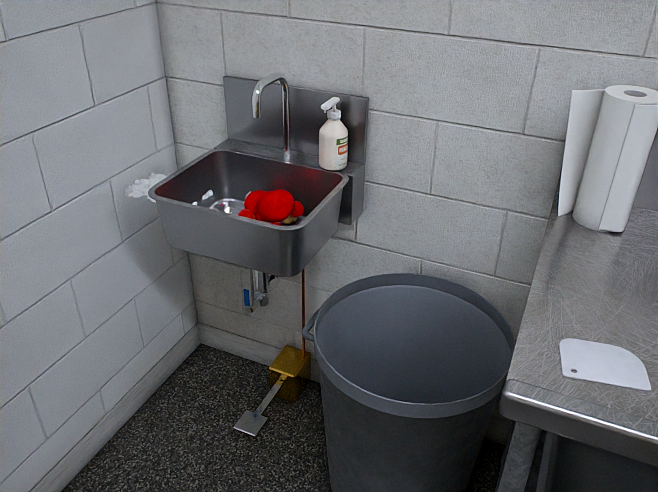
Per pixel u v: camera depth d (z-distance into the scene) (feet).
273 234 4.374
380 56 4.755
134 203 5.710
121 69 5.150
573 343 3.123
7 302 4.599
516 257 5.126
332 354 5.427
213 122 5.740
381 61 4.772
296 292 6.384
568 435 2.739
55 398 5.323
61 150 4.747
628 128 3.733
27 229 4.616
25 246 4.635
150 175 5.777
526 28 4.226
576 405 2.715
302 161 5.273
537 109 4.462
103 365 5.834
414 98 4.809
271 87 5.234
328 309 5.208
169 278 6.534
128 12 5.073
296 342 6.762
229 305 6.920
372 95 4.943
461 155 4.881
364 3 4.603
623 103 3.691
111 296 5.710
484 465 5.992
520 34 4.260
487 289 5.399
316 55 4.973
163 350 6.749
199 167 5.271
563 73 4.270
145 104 5.534
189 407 6.567
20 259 4.619
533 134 4.564
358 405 4.395
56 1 4.387
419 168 5.091
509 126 4.608
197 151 5.996
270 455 6.048
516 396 2.766
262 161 5.339
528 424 2.808
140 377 6.455
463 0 4.305
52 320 5.075
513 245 5.083
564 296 3.483
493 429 6.166
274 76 4.782
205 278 6.863
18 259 4.602
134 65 5.285
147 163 5.752
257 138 5.558
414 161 5.078
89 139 4.994
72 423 5.609
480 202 5.014
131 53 5.217
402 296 5.591
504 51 4.359
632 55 4.040
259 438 6.226
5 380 4.754
